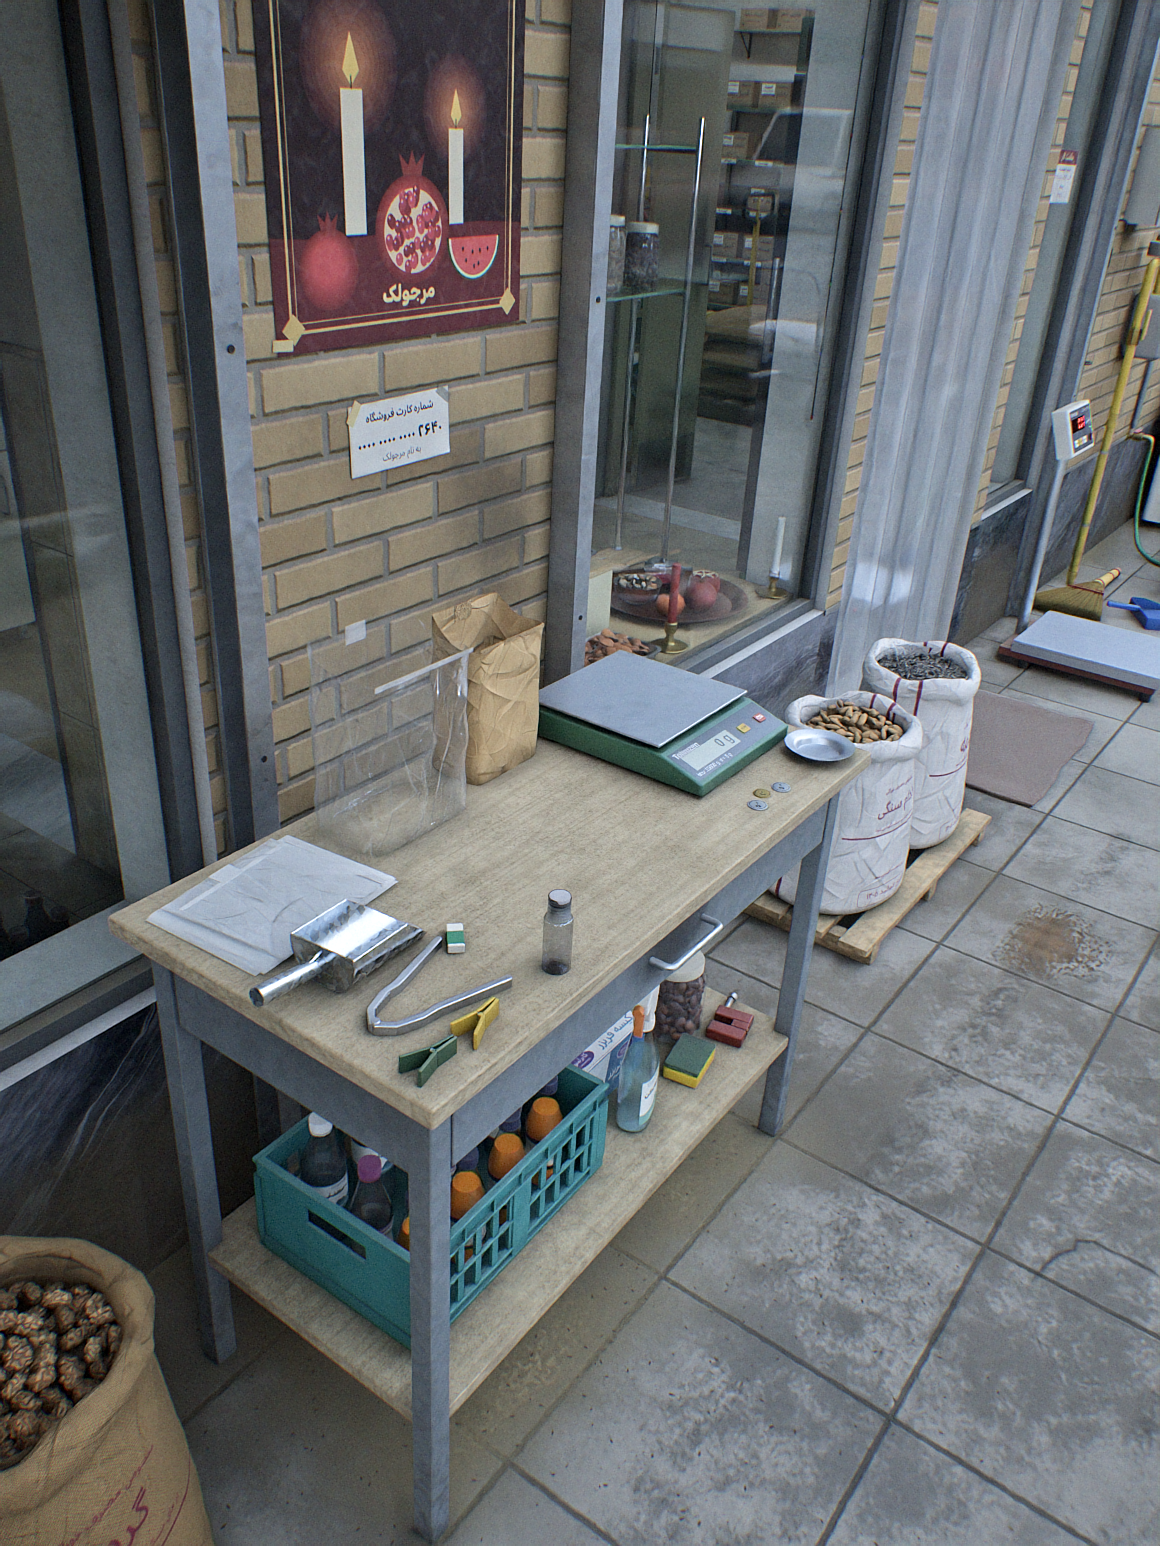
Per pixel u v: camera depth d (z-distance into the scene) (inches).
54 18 54.42
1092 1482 69.66
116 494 64.45
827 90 103.65
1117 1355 76.93
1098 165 163.16
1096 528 224.29
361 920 57.83
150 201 55.22
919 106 113.21
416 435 73.54
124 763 73.76
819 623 133.41
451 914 59.81
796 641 129.91
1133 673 164.66
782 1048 86.81
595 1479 68.18
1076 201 165.48
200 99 52.96
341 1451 68.80
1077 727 156.90
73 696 109.26
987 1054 101.11
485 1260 68.62
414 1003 53.80
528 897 61.44
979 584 176.70
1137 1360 76.70
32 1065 66.07
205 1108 64.51
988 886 123.55
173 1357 73.30
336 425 68.28
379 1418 70.61
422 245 69.11
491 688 68.99
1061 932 117.13
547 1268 68.75
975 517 165.35
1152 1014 106.93
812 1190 87.27
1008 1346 77.04
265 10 56.76
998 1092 97.20
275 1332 75.10
